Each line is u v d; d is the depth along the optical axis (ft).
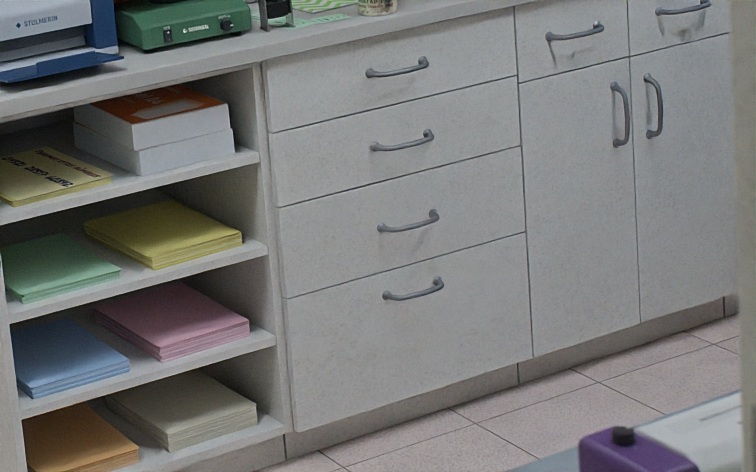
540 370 14.035
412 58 12.791
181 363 12.432
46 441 12.731
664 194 14.058
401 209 12.956
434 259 13.159
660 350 14.322
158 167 12.205
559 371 14.120
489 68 13.108
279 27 12.592
